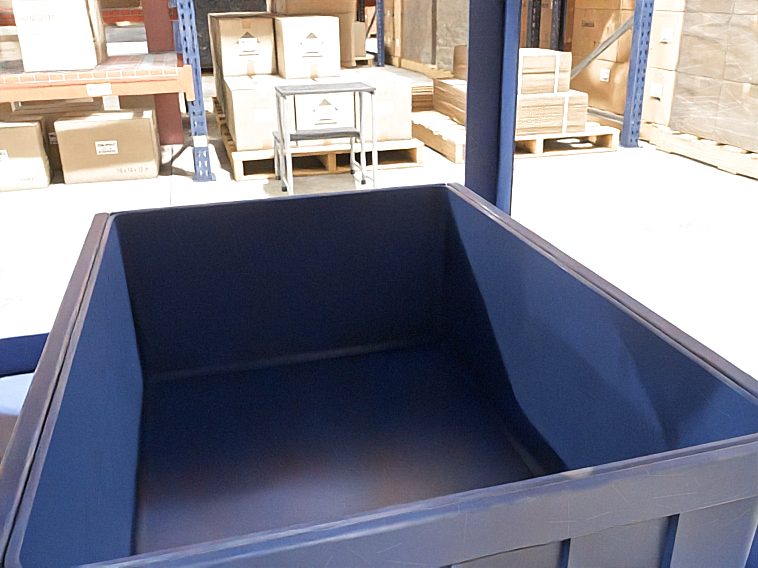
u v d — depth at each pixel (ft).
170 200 10.977
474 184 2.209
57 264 8.369
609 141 13.592
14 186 11.628
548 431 1.497
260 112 12.026
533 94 13.104
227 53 13.509
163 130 14.908
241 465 1.588
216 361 1.983
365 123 12.567
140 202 10.844
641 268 7.896
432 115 15.500
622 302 1.219
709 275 7.667
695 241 8.705
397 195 1.955
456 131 13.599
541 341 1.491
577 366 1.354
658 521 0.850
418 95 18.596
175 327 1.918
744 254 8.250
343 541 0.706
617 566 0.863
